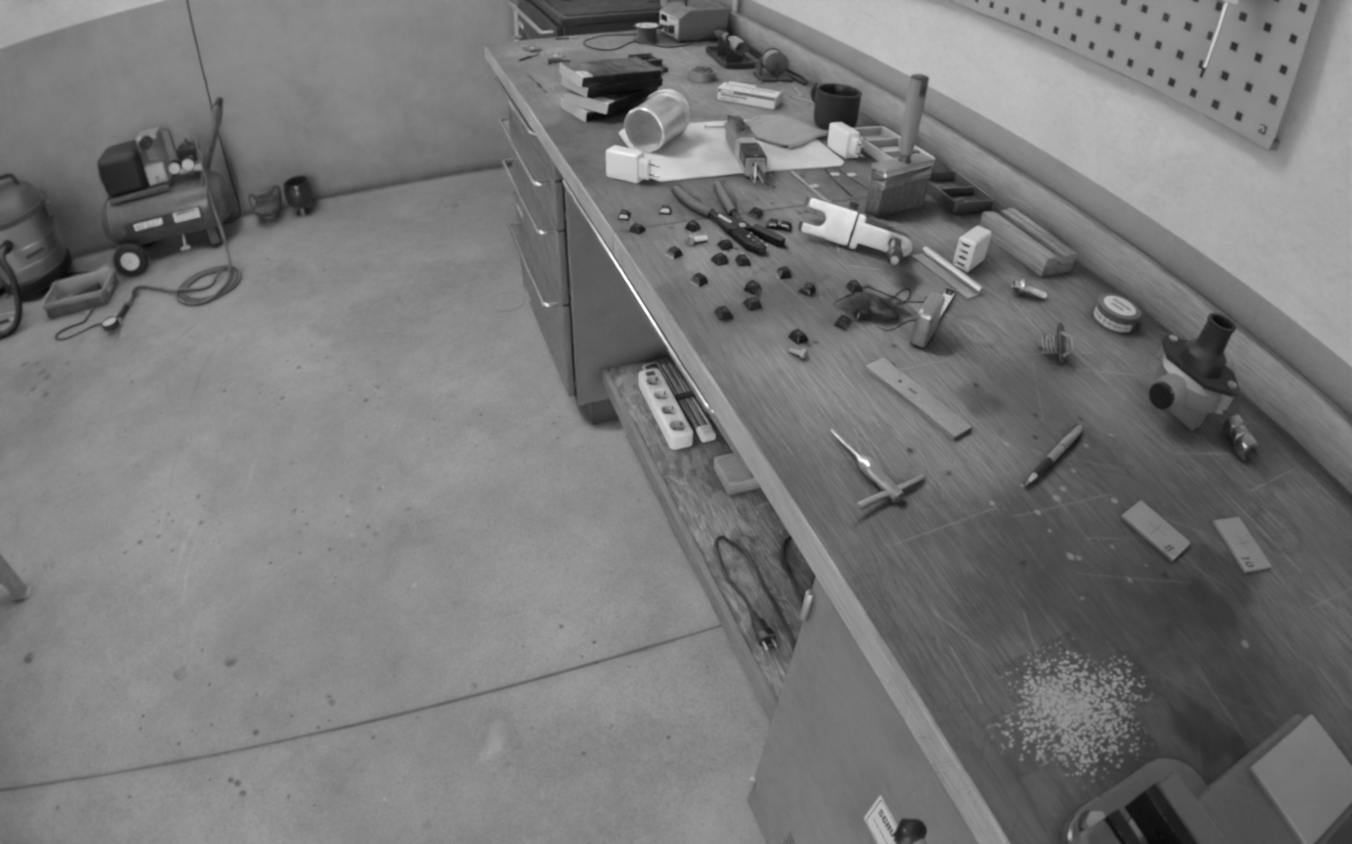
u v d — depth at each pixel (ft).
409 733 4.649
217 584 5.440
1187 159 2.866
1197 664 1.843
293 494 6.197
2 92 7.625
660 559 5.819
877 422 2.608
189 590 5.375
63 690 4.578
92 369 7.473
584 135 4.564
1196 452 2.515
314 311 8.308
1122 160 3.219
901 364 2.863
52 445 6.527
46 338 7.944
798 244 3.549
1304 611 1.950
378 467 6.475
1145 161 3.092
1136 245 3.275
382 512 6.089
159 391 7.198
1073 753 1.675
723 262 3.386
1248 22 2.297
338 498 6.185
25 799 3.895
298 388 7.266
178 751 4.368
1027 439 2.555
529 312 8.300
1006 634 1.955
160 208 8.705
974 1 3.729
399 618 5.326
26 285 8.333
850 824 2.731
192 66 8.632
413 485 6.329
